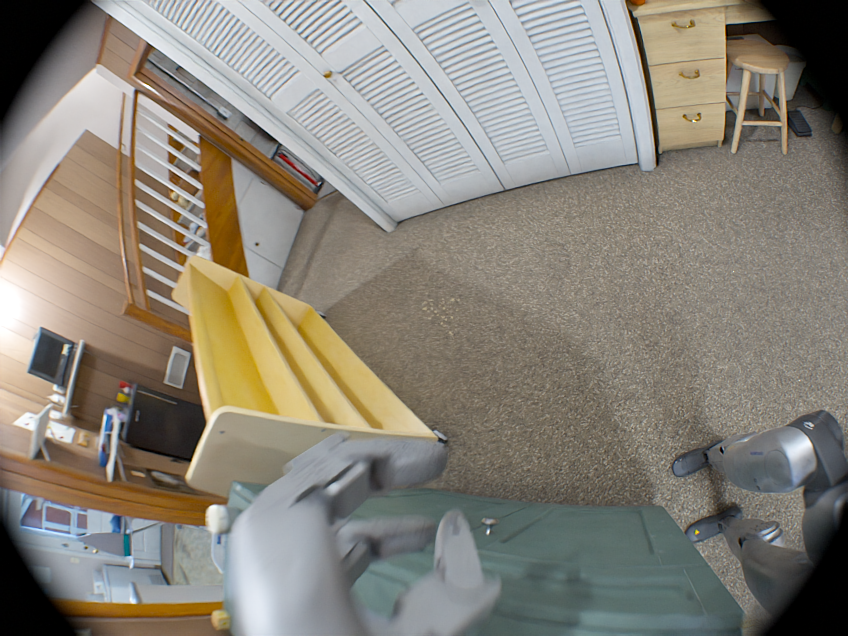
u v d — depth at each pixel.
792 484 0.193
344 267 2.103
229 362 0.918
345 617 0.064
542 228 1.381
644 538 0.428
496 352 1.295
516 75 0.954
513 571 0.338
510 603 0.239
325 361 1.672
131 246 2.152
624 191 1.199
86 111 1.514
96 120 1.633
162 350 2.396
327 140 1.388
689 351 0.861
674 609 0.157
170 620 0.357
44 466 0.625
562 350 1.143
